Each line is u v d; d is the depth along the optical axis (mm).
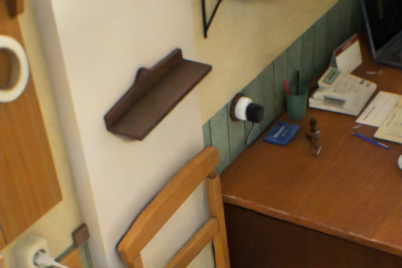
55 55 1555
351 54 2776
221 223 2217
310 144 2458
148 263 2066
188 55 1933
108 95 1704
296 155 2416
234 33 2203
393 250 2077
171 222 2106
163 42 1824
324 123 2545
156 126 1903
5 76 1477
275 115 2601
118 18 1657
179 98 1776
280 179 2326
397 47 2863
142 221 1878
